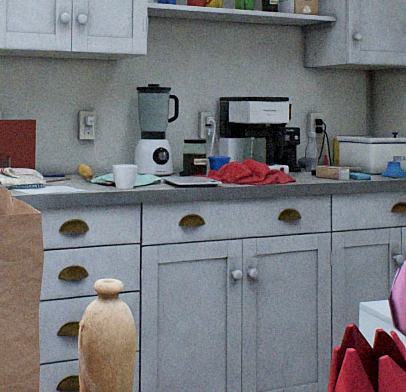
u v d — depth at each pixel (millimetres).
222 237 2474
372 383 298
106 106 2957
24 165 2644
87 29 2605
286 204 2586
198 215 2437
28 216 577
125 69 2999
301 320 2602
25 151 2649
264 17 3052
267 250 2546
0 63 2786
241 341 2488
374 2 3153
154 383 2349
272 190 2539
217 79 3176
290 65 3337
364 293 2723
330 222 2662
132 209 2342
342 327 2665
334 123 3426
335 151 3336
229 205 2490
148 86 2892
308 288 2620
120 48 2646
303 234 2614
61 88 2882
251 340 2504
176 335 2397
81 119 2876
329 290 2648
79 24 2585
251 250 2519
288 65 3332
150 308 2354
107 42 2626
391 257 2773
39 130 2838
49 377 2208
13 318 571
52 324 2219
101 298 771
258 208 2538
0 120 2567
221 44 3191
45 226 2222
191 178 2579
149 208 2367
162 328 2377
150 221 2367
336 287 2661
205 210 2452
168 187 2435
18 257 574
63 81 2887
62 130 2877
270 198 2560
